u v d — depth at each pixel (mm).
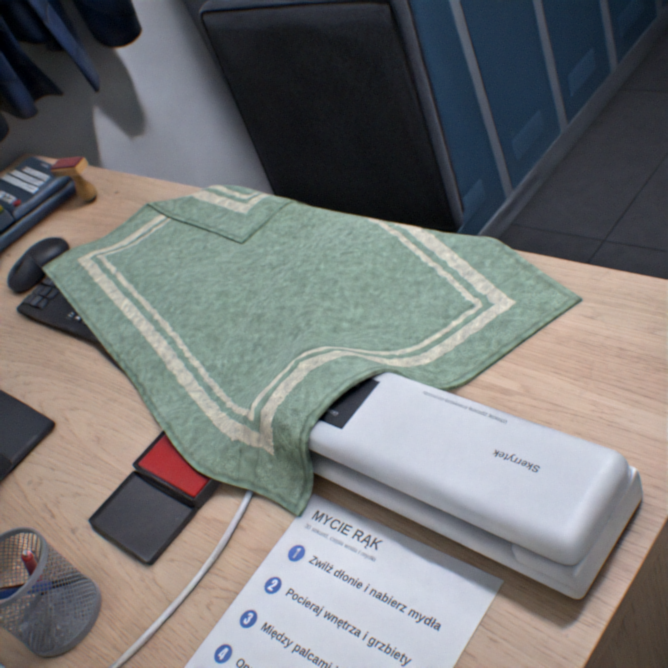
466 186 1970
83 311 1155
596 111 2351
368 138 1407
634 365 782
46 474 980
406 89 1288
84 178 1512
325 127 1454
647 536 662
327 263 1030
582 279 884
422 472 691
